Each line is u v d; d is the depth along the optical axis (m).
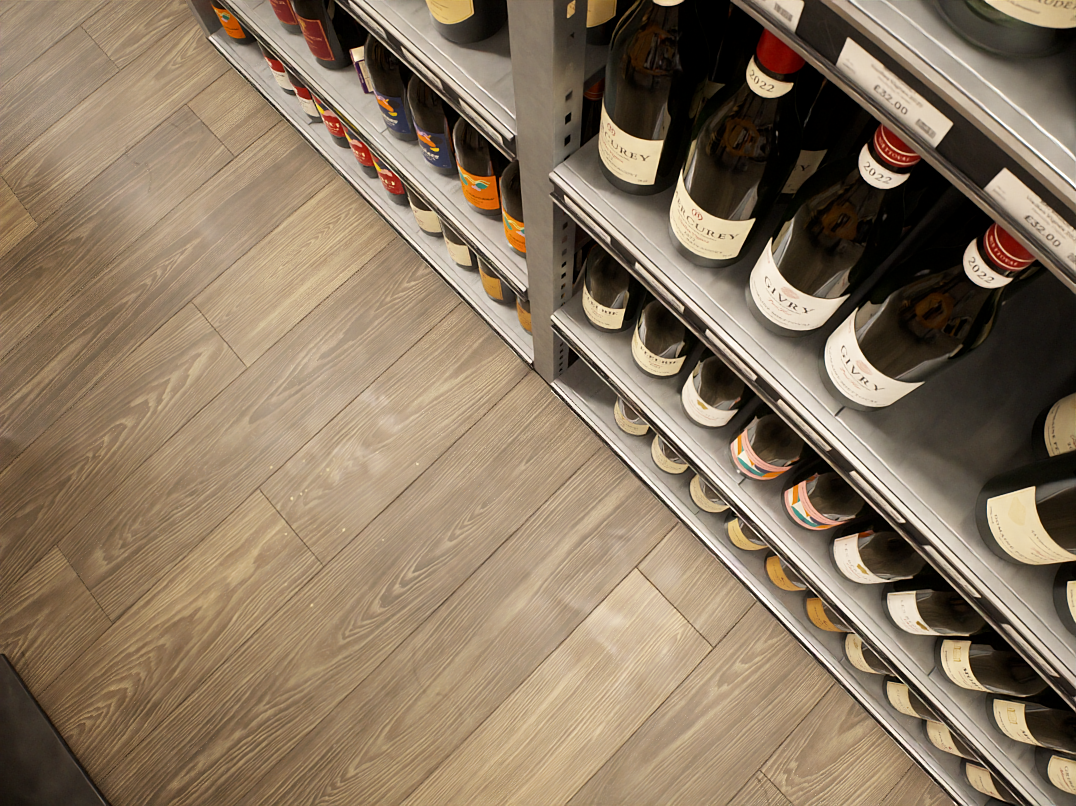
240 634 1.329
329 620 1.335
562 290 1.033
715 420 0.979
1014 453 0.652
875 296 0.547
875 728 1.281
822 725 1.284
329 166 1.565
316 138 1.526
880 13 0.329
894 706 1.216
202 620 1.335
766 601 1.290
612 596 1.343
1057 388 0.667
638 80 0.564
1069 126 0.314
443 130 1.021
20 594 1.346
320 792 1.262
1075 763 0.834
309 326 1.475
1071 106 0.317
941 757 1.221
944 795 1.250
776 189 0.572
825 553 0.991
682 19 0.521
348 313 1.481
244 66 1.574
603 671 1.311
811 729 1.282
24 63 1.649
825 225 0.517
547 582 1.350
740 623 1.329
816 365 0.674
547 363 1.328
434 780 1.267
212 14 1.561
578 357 1.455
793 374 0.672
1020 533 0.572
